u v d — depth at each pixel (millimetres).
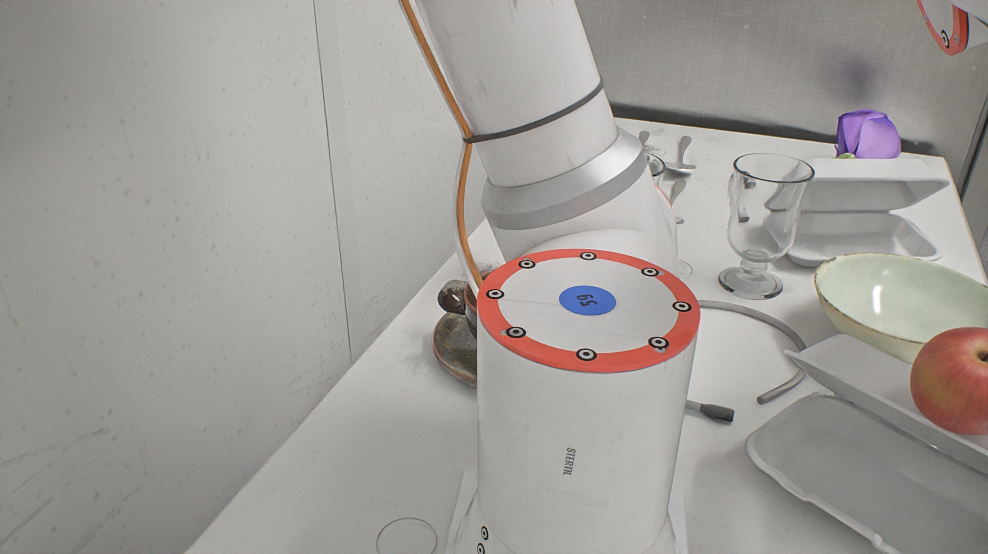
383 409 670
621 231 482
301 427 650
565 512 403
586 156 475
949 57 1165
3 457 504
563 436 378
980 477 571
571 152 471
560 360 359
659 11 1287
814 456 619
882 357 551
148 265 593
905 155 1196
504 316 391
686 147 1199
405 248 1030
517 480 408
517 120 462
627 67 1350
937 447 595
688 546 530
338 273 873
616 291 412
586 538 412
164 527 670
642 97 1365
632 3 1296
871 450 622
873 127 1077
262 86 683
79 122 510
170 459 660
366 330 967
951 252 922
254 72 669
